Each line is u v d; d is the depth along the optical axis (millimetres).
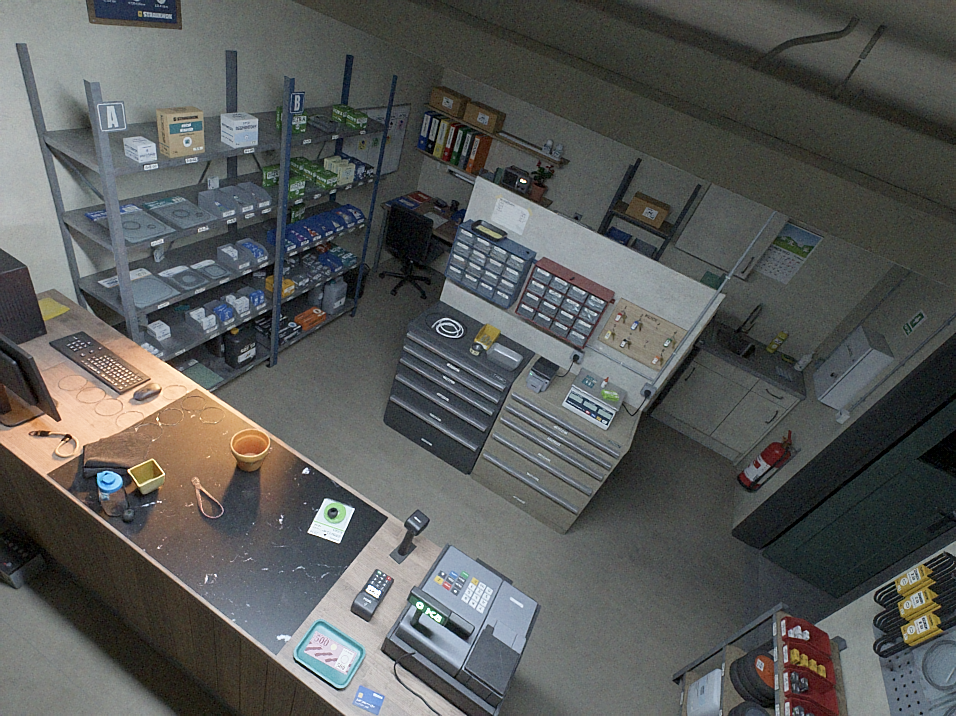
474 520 3225
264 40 2767
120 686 2099
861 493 3153
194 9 2358
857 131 523
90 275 2548
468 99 4407
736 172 539
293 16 2852
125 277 2286
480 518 3250
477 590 1715
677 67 567
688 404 4359
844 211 515
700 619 3151
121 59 2196
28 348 2130
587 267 2800
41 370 2067
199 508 1812
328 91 3391
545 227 2801
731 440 4334
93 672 2109
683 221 4209
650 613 3081
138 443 1906
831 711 1892
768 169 532
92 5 1993
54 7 1906
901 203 503
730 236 3833
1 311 1991
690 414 4394
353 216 3778
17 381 1680
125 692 2090
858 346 3203
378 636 1665
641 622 3017
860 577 3432
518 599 1759
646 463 4127
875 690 1946
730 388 4124
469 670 1474
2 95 1904
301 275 3577
